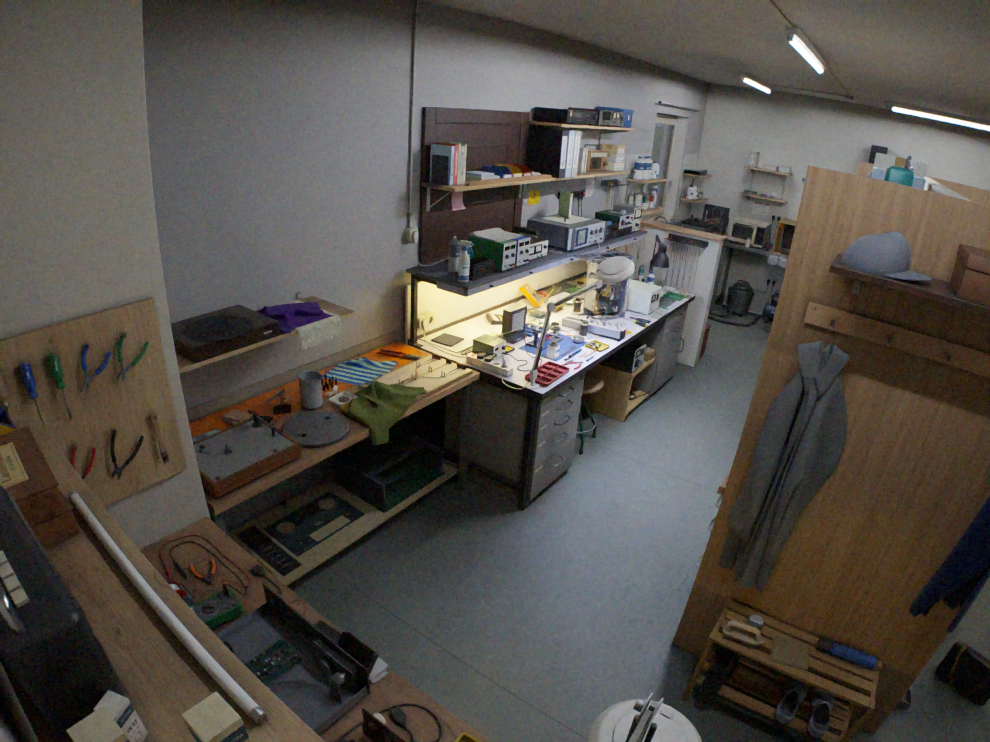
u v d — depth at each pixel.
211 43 2.023
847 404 1.766
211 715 0.430
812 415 1.741
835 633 2.010
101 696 0.477
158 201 2.077
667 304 4.439
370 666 1.396
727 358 5.706
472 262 3.180
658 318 4.196
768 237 6.797
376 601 2.653
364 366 3.112
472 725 2.097
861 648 1.957
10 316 1.245
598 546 3.121
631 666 2.399
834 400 1.757
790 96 6.102
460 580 2.827
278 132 2.419
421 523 3.199
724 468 3.893
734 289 6.893
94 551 0.723
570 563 2.989
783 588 2.097
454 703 2.185
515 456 3.309
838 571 1.940
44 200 1.238
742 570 2.069
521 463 3.299
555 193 4.478
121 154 1.369
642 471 3.811
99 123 1.291
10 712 0.482
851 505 1.848
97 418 1.507
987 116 3.950
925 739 1.958
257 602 1.613
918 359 1.590
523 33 3.549
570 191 4.591
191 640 0.605
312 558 2.683
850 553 1.894
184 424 1.787
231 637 1.466
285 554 2.684
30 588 0.458
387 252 3.216
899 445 1.695
